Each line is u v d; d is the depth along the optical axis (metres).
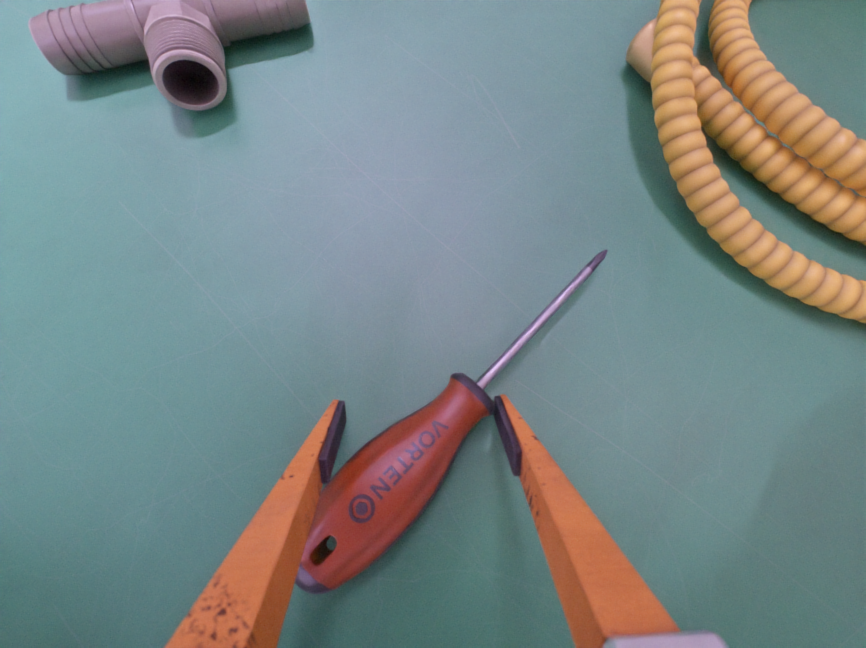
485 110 0.186
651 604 0.071
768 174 0.173
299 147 0.178
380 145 0.180
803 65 0.199
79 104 0.179
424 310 0.162
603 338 0.161
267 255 0.165
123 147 0.175
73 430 0.146
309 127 0.181
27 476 0.142
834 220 0.169
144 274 0.161
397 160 0.178
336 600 0.136
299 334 0.158
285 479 0.103
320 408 0.151
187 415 0.149
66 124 0.177
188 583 0.135
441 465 0.129
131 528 0.139
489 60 0.193
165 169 0.173
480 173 0.178
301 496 0.097
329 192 0.173
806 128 0.160
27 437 0.145
